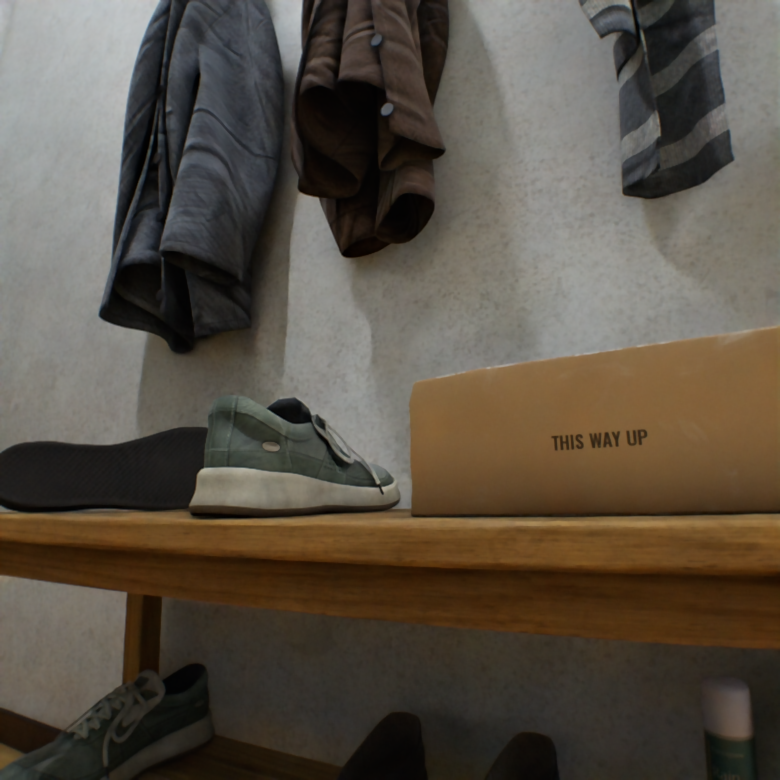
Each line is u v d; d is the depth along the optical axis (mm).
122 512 576
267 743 705
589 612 280
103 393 1001
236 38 899
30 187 1298
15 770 479
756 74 584
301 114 663
